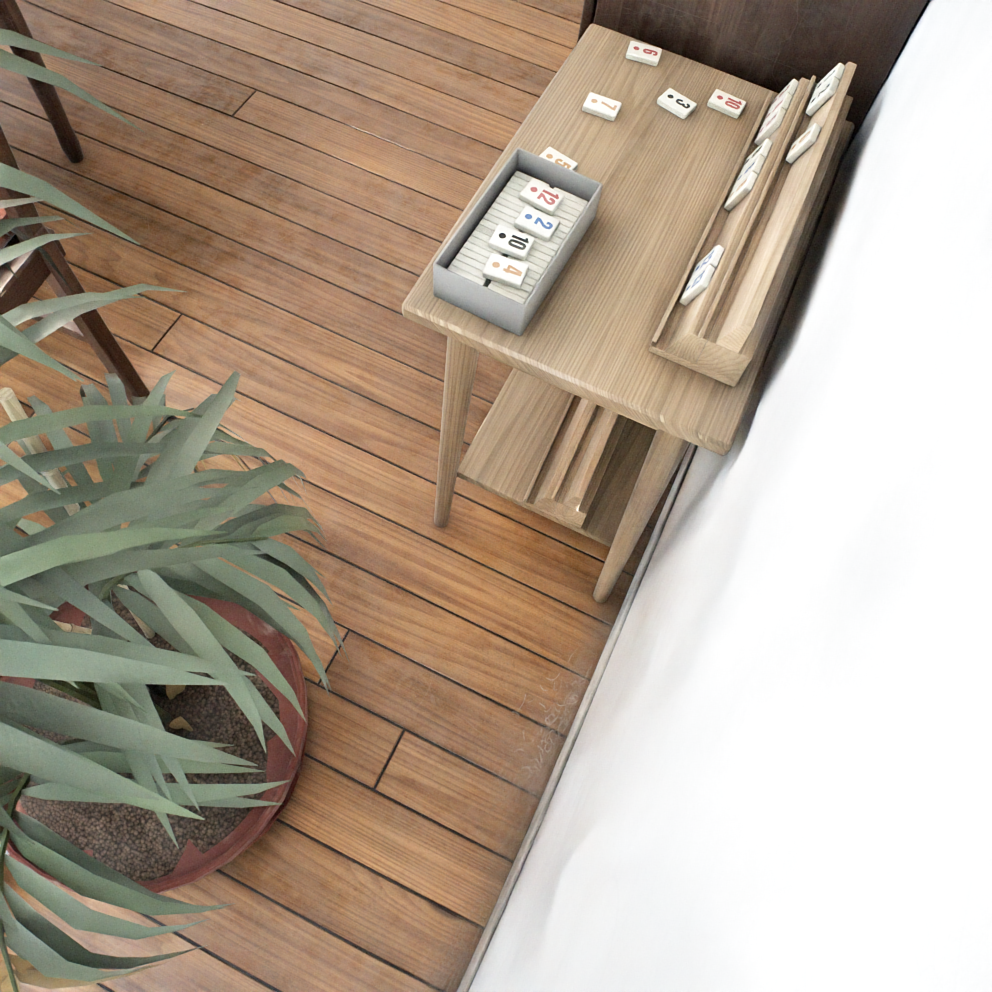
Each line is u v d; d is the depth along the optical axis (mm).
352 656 1330
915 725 220
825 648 321
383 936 1161
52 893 586
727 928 285
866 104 1046
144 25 1940
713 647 532
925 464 302
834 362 562
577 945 521
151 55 1895
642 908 410
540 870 902
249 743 1071
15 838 619
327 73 1903
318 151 1799
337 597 1370
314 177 1761
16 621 368
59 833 1005
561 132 1002
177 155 1763
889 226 578
